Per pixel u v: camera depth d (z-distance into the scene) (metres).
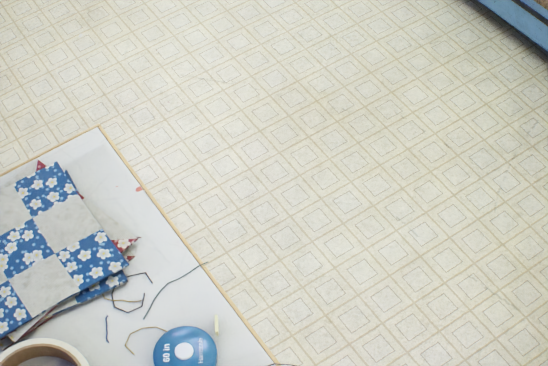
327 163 1.875
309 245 1.754
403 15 2.139
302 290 1.694
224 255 1.749
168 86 2.030
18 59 2.111
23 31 2.171
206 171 1.876
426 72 2.021
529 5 1.947
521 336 1.610
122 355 0.734
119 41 2.129
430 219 1.778
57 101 2.020
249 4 2.186
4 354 0.718
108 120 1.976
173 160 1.898
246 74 2.041
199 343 0.721
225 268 1.731
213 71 2.051
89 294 0.764
